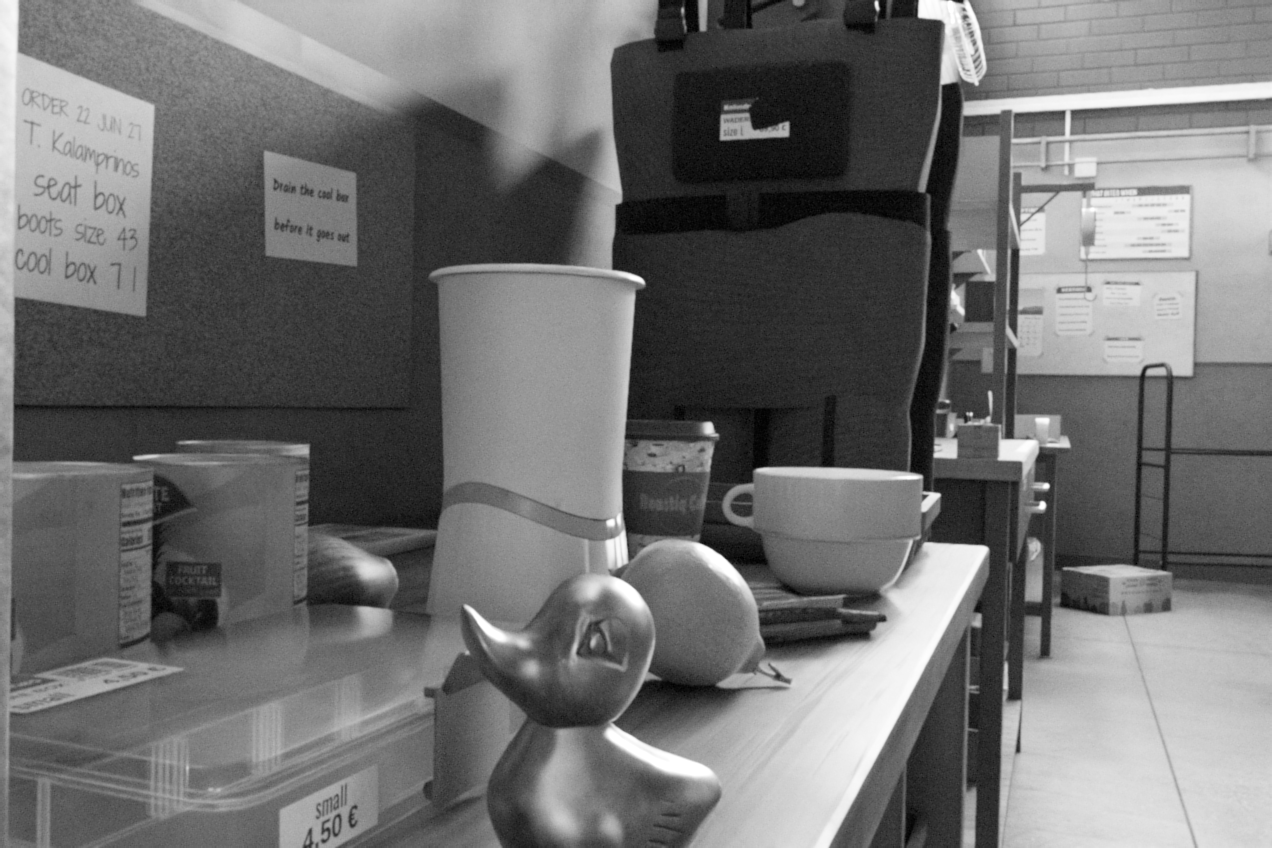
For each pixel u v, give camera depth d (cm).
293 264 105.2
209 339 95.1
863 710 50.9
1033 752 338.1
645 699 51.9
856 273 139.5
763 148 141.7
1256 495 691.5
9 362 24.9
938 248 168.5
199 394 94.2
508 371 56.5
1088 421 722.5
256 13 100.5
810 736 46.7
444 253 132.1
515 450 56.7
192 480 49.7
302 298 106.6
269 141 101.5
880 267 139.3
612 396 58.7
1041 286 730.1
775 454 145.4
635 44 151.4
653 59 149.7
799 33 142.6
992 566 202.8
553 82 158.6
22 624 40.6
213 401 95.8
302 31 106.5
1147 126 709.2
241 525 50.3
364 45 115.9
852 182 140.5
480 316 56.8
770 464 146.8
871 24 139.4
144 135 87.7
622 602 31.2
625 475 93.0
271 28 102.4
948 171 168.4
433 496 131.4
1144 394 711.5
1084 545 724.2
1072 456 725.9
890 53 139.5
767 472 87.2
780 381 143.0
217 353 96.1
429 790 36.2
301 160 105.7
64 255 81.0
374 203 117.2
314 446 110.1
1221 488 697.8
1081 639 509.2
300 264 106.1
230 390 97.7
